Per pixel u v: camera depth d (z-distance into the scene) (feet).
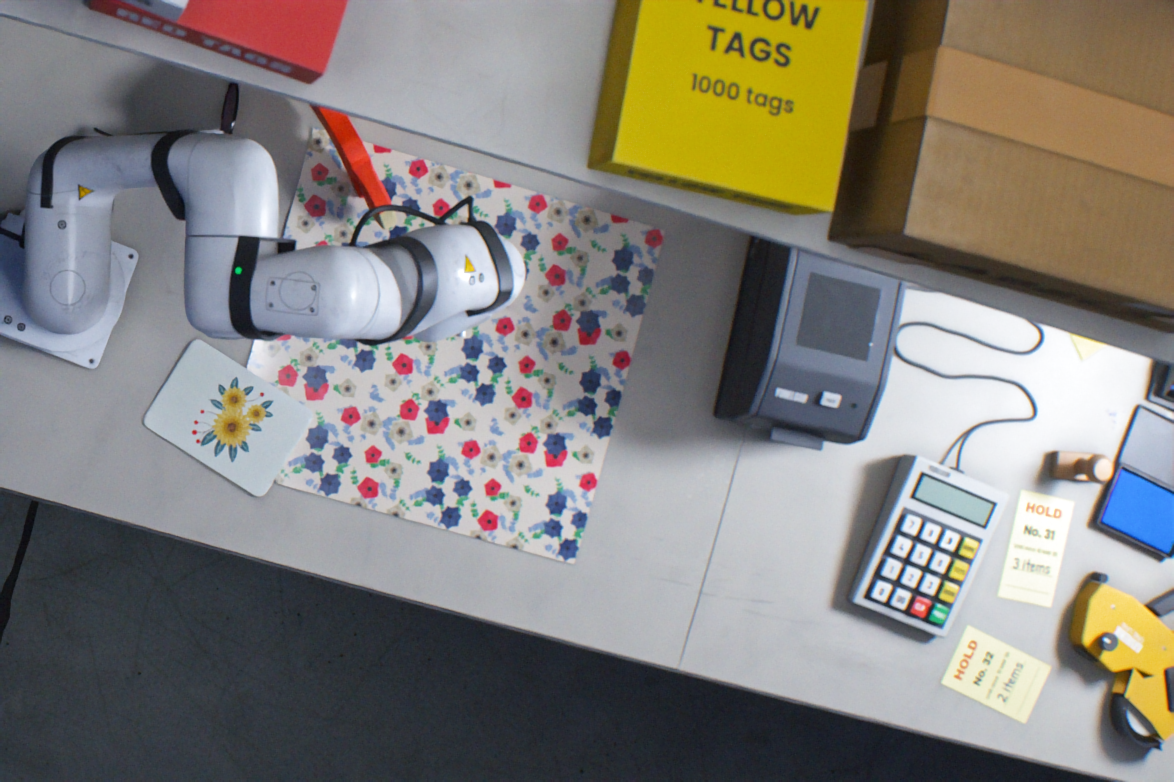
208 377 7.926
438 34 5.411
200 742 10.843
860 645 7.914
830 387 7.464
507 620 7.915
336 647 10.855
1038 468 7.929
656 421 7.931
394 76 5.409
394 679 10.851
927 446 7.930
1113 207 4.882
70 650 10.853
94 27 5.410
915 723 7.907
